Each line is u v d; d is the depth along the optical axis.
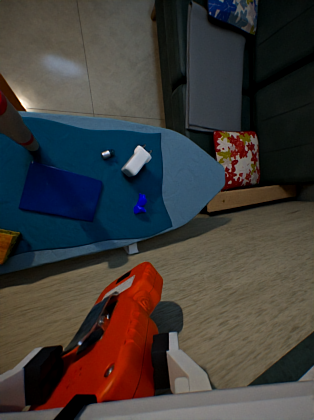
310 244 0.424
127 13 1.134
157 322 0.224
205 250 0.453
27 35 0.929
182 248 0.484
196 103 0.901
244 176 0.986
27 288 0.342
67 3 0.993
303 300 0.239
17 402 0.082
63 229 0.364
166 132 0.448
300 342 0.180
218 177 0.536
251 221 0.711
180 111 0.921
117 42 1.122
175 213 0.481
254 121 1.081
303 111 0.873
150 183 0.441
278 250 0.407
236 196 0.897
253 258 0.379
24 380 0.086
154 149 0.436
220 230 0.625
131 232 0.430
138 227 0.437
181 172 0.478
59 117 0.345
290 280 0.287
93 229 0.391
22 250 0.336
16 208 0.327
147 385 0.083
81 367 0.095
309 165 0.886
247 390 0.054
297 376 0.151
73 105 1.045
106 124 0.384
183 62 0.877
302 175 0.916
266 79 0.996
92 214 0.380
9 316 0.264
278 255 0.381
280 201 1.190
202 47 0.890
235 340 0.188
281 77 0.935
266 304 0.238
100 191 0.390
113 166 0.397
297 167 0.928
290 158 0.948
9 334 0.229
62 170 0.348
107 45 1.098
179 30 0.856
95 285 0.330
